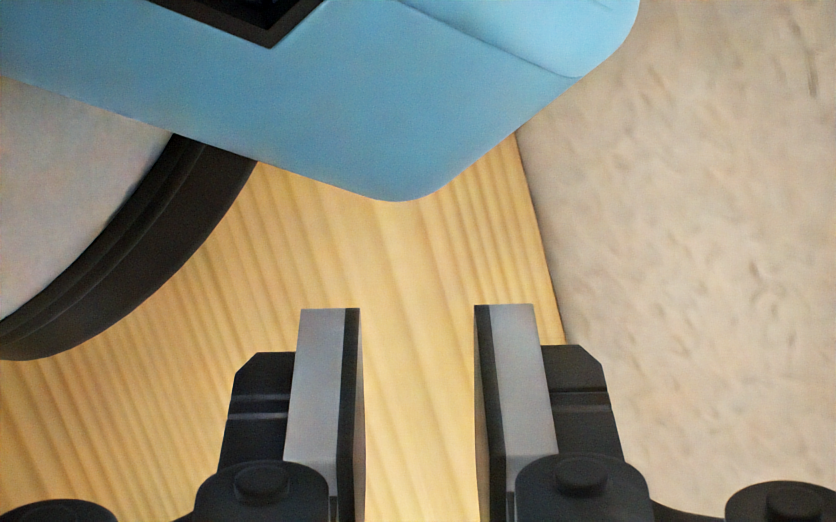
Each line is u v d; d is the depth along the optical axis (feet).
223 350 0.943
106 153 0.620
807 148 0.906
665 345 1.084
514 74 0.568
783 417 1.035
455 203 1.039
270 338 0.964
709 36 0.916
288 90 0.543
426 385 1.056
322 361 0.591
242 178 0.665
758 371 1.030
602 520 0.490
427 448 1.068
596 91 1.007
